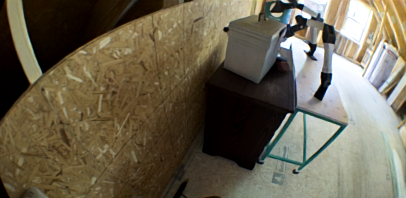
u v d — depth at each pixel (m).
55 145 0.242
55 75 0.223
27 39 0.130
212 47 1.143
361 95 2.367
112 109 0.439
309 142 1.541
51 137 0.230
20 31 0.105
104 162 0.440
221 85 0.851
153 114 0.690
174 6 0.557
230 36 0.827
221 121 1.054
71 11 0.589
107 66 0.373
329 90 0.970
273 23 0.861
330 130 1.674
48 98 0.214
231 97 0.890
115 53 0.386
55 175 0.233
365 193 0.942
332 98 0.903
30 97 0.164
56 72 0.224
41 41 0.527
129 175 0.608
